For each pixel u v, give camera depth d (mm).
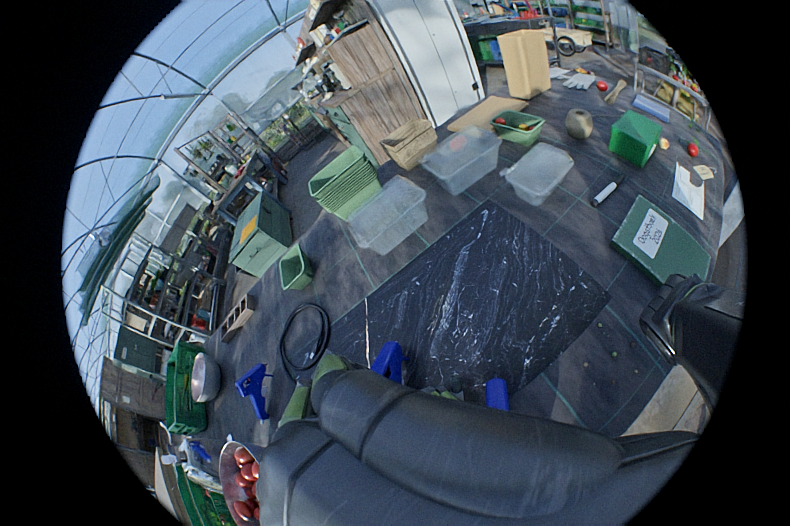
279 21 2112
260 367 442
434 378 318
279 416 400
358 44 1068
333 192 517
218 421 484
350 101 1366
